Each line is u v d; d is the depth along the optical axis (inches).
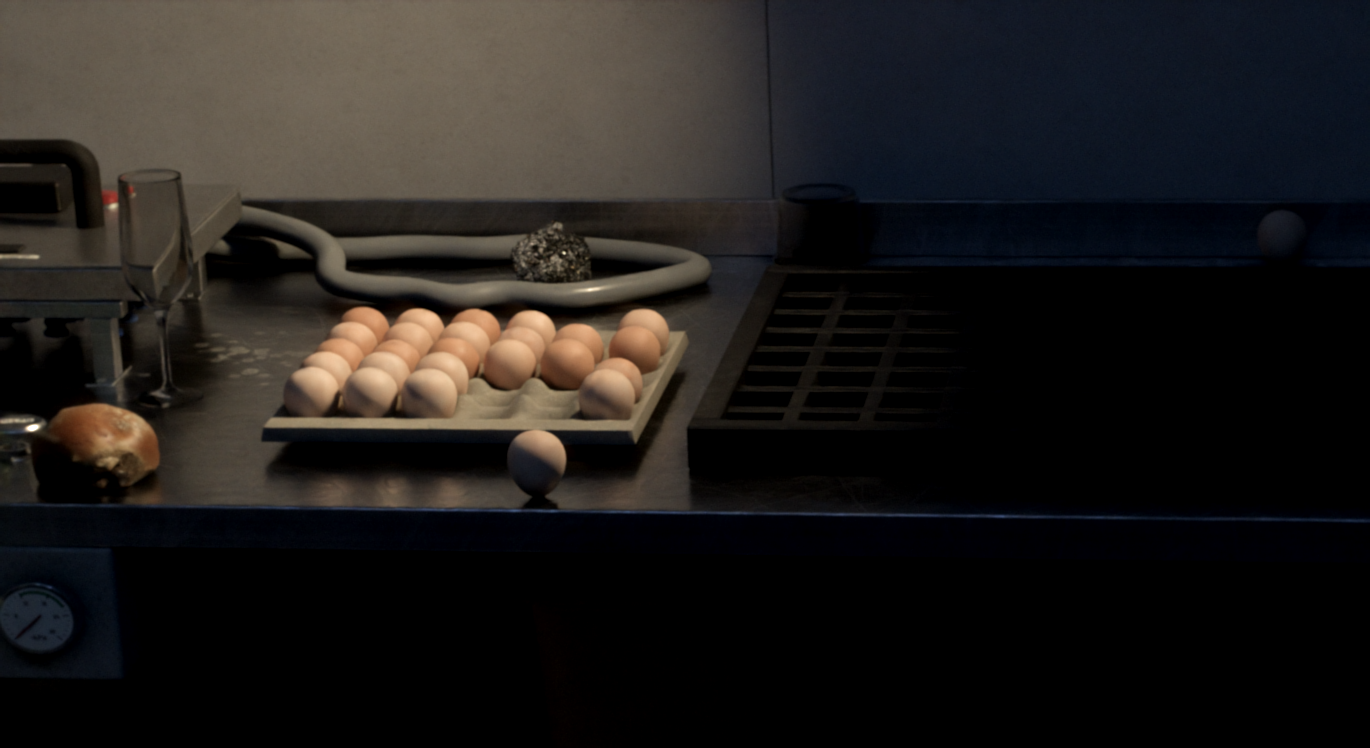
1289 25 147.08
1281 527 117.67
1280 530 117.71
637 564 136.16
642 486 122.59
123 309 135.20
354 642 160.79
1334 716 155.81
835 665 133.68
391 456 126.46
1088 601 155.87
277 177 154.49
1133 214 147.00
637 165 152.34
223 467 125.92
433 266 149.57
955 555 119.38
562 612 134.25
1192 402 126.30
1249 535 117.89
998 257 148.11
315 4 151.90
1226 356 130.55
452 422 126.48
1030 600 156.19
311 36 152.36
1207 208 146.54
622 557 136.92
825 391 127.87
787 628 133.33
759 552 120.20
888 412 125.34
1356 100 147.69
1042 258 147.75
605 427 125.40
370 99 152.89
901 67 149.62
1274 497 119.51
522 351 130.40
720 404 125.77
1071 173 150.12
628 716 135.46
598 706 135.46
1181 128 148.95
